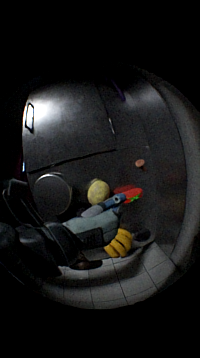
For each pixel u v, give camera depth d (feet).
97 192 1.132
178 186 0.925
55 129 1.128
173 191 1.037
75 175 1.299
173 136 0.779
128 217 1.482
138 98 1.008
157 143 1.126
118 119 1.225
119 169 1.345
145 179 1.409
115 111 1.197
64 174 1.282
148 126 1.164
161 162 1.172
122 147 1.300
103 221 0.459
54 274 0.236
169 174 1.063
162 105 0.669
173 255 1.007
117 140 1.277
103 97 1.132
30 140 1.104
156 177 1.384
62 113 1.093
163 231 1.328
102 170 1.324
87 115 1.139
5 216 3.697
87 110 1.124
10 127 3.207
